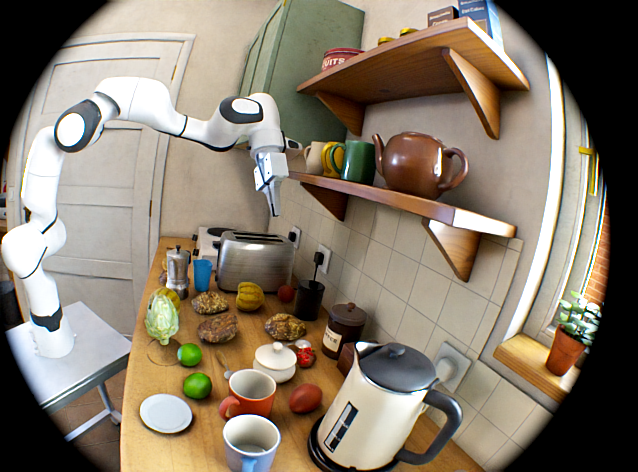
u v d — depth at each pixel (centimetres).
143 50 106.0
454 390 42.7
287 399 51.3
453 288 48.8
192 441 35.1
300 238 119.7
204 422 40.3
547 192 30.7
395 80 52.5
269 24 89.3
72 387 44.3
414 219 60.5
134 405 38.2
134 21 95.4
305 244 114.7
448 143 51.7
